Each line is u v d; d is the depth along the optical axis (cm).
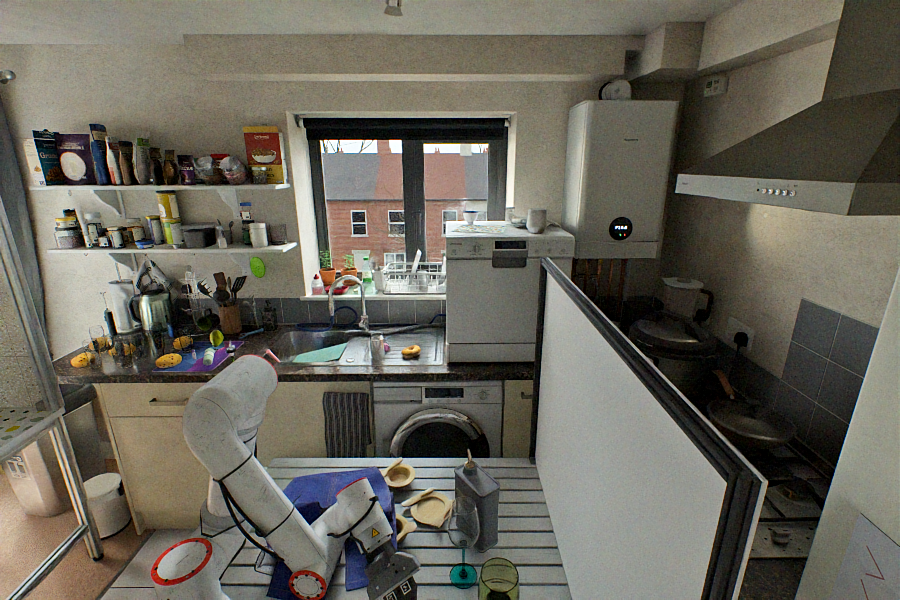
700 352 155.1
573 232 208.0
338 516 96.3
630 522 72.2
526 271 184.4
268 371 98.7
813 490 114.5
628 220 198.9
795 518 108.9
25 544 210.2
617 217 198.7
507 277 185.1
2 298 167.4
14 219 217.9
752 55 151.9
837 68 101.9
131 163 205.6
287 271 237.6
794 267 145.6
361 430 191.7
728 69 174.9
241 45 189.5
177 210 220.9
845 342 126.2
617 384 77.9
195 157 219.2
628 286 242.8
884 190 73.9
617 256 204.3
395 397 194.1
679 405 54.8
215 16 165.3
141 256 234.1
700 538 51.6
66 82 208.2
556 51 191.8
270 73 192.9
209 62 191.3
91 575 194.4
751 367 165.5
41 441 215.0
